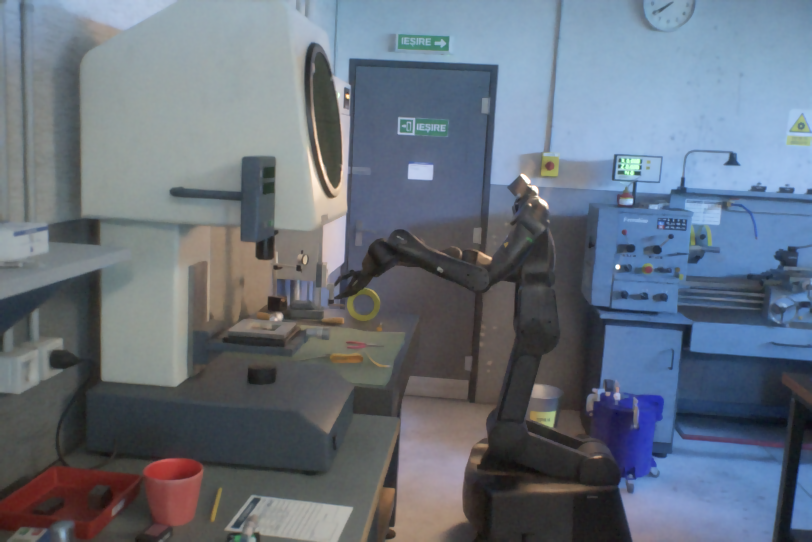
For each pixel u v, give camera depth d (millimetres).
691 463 4148
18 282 1124
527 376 2930
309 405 1745
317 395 1820
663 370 4103
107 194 1637
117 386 1772
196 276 1814
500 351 4893
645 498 3692
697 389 4807
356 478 1711
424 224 4824
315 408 1753
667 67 4550
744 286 4157
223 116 1589
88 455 1758
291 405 1706
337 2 4543
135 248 1737
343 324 2931
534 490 2819
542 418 4273
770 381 4757
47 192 1645
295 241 3493
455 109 4703
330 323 2917
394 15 4657
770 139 4553
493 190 4751
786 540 2990
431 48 4603
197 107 1592
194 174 1613
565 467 2938
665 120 4594
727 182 4611
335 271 4921
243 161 1462
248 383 1843
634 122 4613
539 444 2931
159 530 1402
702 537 3339
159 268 1739
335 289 4938
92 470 1588
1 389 1495
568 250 4760
